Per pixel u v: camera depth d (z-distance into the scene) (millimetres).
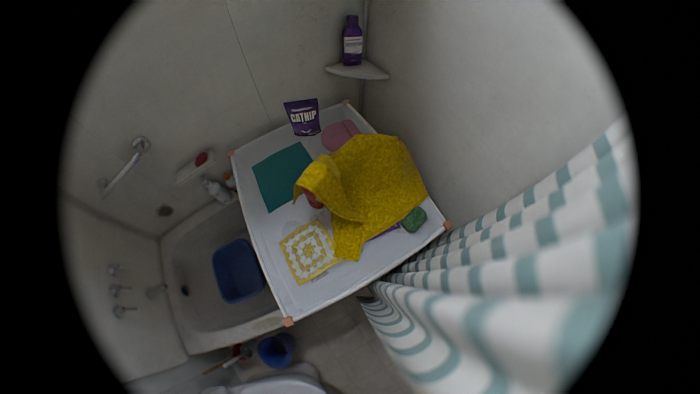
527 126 248
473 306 111
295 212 558
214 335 572
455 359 147
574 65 86
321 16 405
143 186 478
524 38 144
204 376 484
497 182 394
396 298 325
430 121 530
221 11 242
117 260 373
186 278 776
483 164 417
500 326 70
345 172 510
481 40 228
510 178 348
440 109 465
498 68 238
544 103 186
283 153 653
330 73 638
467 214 564
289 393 452
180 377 351
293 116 590
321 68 598
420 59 413
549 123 195
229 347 838
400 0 309
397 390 743
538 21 95
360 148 479
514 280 121
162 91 310
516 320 62
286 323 416
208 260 985
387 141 462
